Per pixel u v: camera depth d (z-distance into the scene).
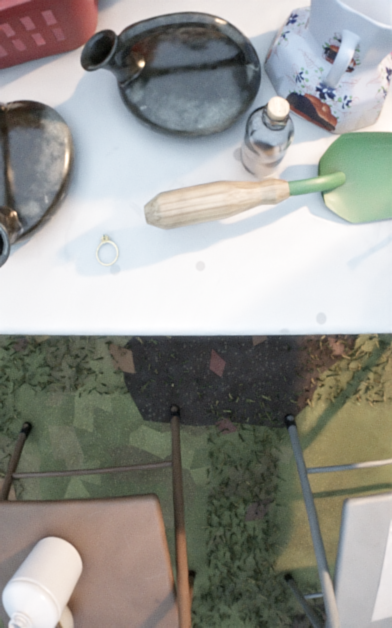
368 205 0.374
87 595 0.656
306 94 0.346
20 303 0.373
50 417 1.104
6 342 1.111
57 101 0.380
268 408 1.102
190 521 1.094
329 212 0.375
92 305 0.373
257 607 1.077
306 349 1.107
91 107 0.379
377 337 1.109
